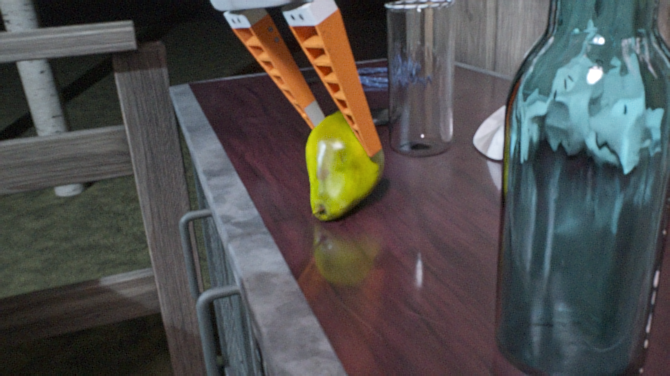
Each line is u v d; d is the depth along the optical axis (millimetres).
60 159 1025
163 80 1008
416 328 312
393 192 492
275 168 568
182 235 732
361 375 279
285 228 439
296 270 378
